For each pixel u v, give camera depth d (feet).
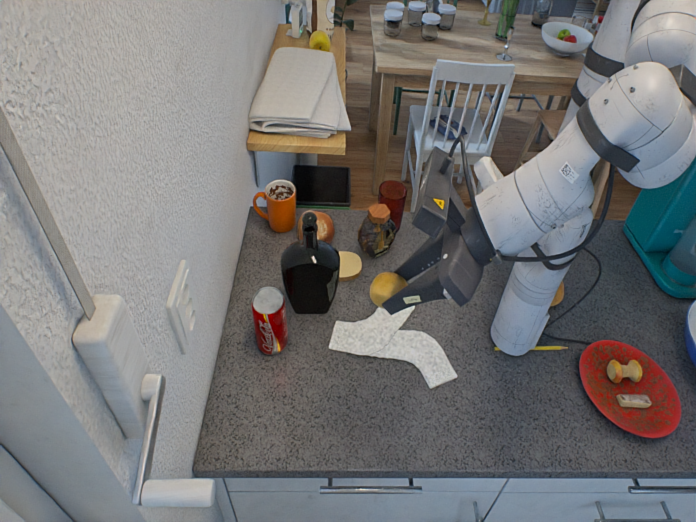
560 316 3.170
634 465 2.676
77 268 1.289
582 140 1.364
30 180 1.082
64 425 1.402
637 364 2.984
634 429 2.763
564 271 2.648
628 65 1.469
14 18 1.073
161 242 2.014
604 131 1.302
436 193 1.567
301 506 3.193
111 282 1.570
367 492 2.717
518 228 1.534
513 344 3.047
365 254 3.707
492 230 1.574
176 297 2.144
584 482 3.058
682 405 2.966
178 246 2.234
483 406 2.867
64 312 1.299
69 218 1.313
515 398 2.919
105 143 1.508
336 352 3.062
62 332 1.292
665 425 2.799
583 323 3.372
